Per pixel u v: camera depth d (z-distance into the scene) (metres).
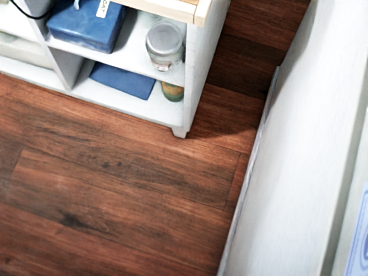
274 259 0.770
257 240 1.039
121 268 1.682
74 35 1.297
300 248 0.615
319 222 0.562
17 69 1.727
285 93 1.395
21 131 1.849
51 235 1.717
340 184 0.434
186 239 1.723
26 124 1.859
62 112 1.879
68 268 1.678
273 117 1.542
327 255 0.412
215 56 1.973
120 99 1.697
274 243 0.818
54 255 1.692
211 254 1.706
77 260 1.688
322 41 0.974
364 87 0.467
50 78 1.718
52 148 1.829
